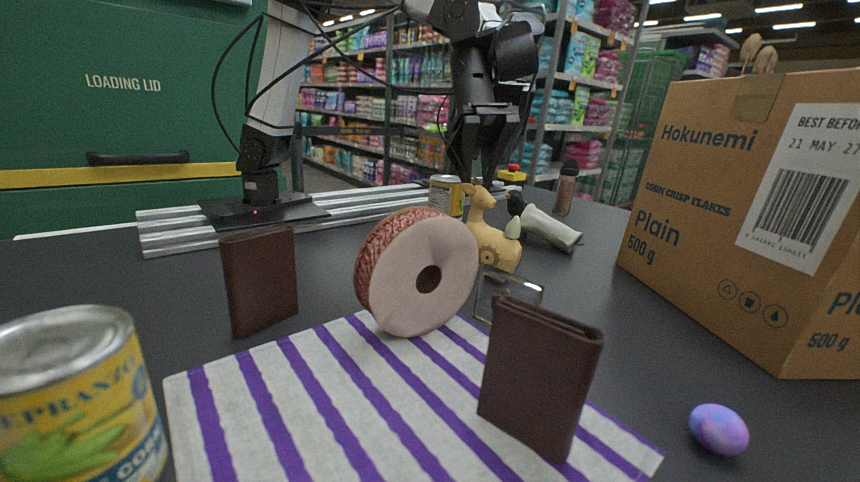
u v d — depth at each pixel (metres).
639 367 0.366
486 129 0.497
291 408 0.287
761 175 0.384
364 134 2.101
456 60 0.507
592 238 0.748
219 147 1.187
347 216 0.709
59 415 0.170
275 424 0.272
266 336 0.371
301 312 0.417
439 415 0.291
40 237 0.562
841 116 0.318
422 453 0.258
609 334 0.419
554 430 0.250
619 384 0.341
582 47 2.397
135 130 1.039
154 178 1.101
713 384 0.350
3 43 0.839
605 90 2.976
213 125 1.156
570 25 2.294
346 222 0.712
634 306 0.486
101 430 0.186
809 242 0.339
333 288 0.475
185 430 0.262
